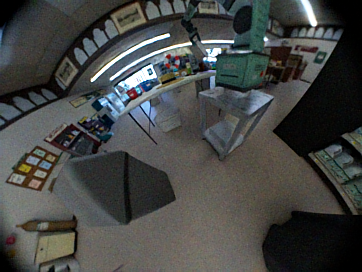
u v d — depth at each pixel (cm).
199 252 26.5
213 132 70.5
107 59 138.3
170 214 54.8
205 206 51.5
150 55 313.3
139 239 40.7
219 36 213.0
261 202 33.3
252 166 54.6
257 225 24.2
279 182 32.8
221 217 40.9
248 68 14.8
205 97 43.5
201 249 27.9
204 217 45.6
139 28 80.0
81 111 184.1
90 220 10.3
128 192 22.9
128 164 33.4
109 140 226.0
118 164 26.8
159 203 36.6
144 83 75.0
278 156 44.5
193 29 24.4
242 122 26.7
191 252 27.8
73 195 8.2
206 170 71.9
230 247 22.2
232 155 70.3
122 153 33.0
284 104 71.2
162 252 30.7
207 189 60.4
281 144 47.8
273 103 84.9
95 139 242.3
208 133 81.4
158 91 55.9
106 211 11.5
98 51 80.0
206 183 64.2
